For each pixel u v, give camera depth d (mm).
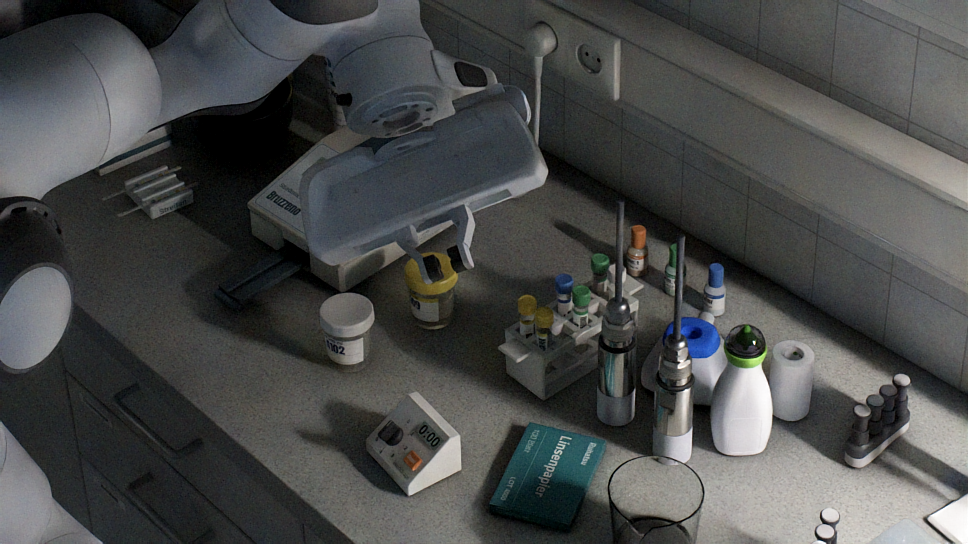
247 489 2008
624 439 1919
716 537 1798
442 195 1455
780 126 1953
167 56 1489
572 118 2316
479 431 1936
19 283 1154
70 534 1390
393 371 2022
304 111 2483
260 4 1448
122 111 1275
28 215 1190
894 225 1877
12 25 2880
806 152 1937
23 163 1214
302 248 2158
